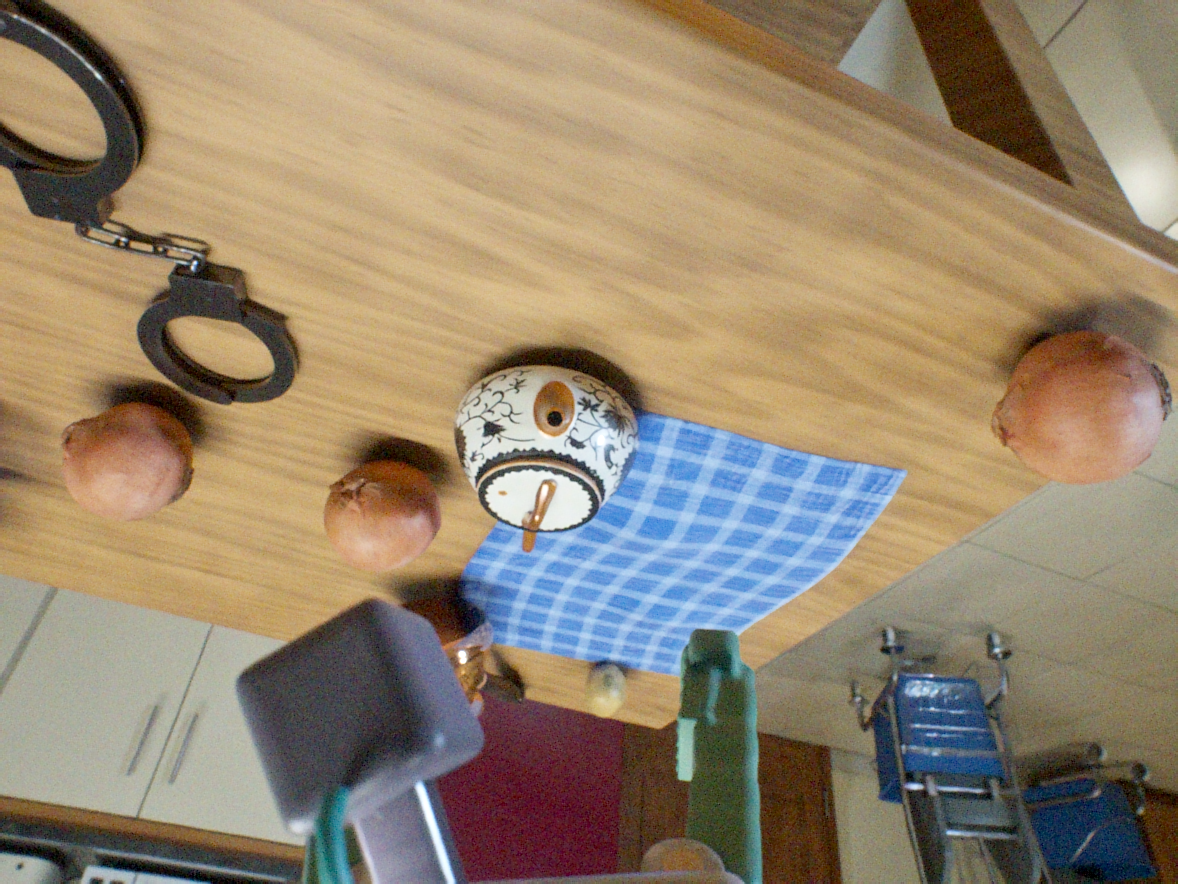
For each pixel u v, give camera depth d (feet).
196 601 2.452
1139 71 3.625
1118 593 7.204
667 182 1.171
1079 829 9.833
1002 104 1.753
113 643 6.702
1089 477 1.237
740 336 1.398
